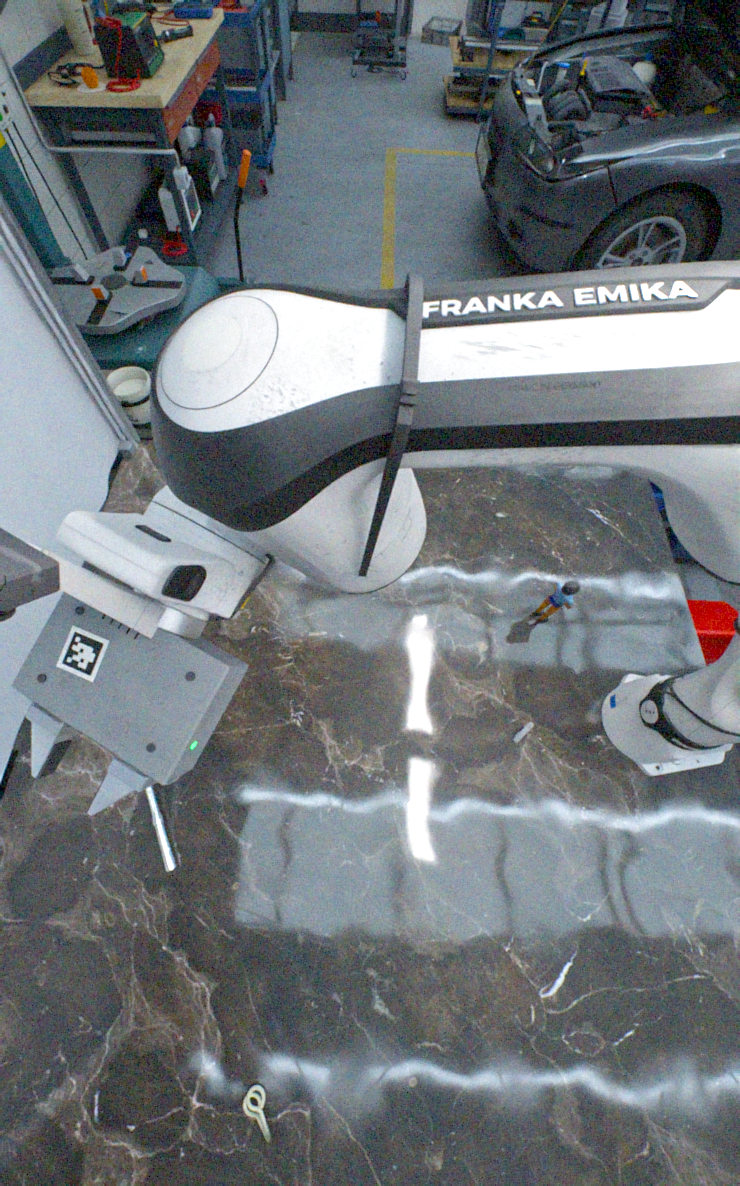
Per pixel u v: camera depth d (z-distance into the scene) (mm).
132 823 670
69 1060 546
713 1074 549
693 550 184
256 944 607
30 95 1744
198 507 160
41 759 279
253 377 134
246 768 708
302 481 145
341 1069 549
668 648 813
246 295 145
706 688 552
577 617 837
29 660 274
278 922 619
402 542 232
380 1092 540
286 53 3880
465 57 3602
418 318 126
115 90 1741
